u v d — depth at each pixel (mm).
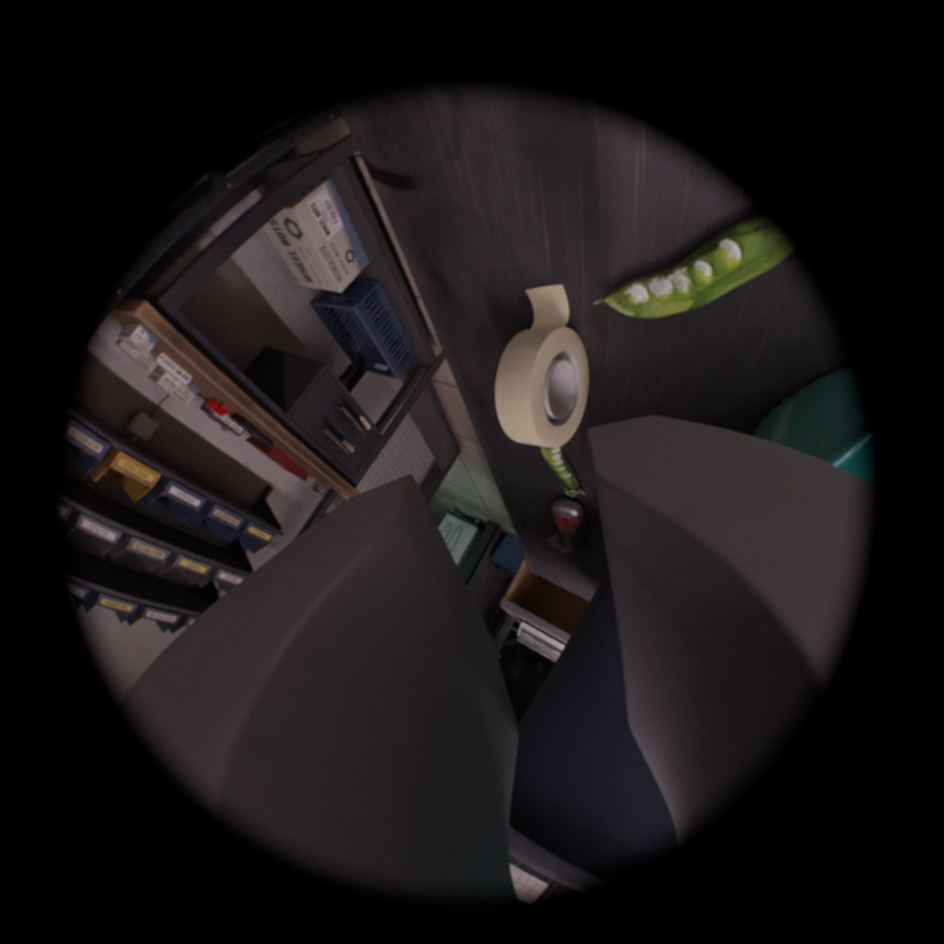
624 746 201
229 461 1497
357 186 1028
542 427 162
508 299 172
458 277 176
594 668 230
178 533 1326
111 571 1103
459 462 3205
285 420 1163
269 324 1421
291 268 1252
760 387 137
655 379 167
